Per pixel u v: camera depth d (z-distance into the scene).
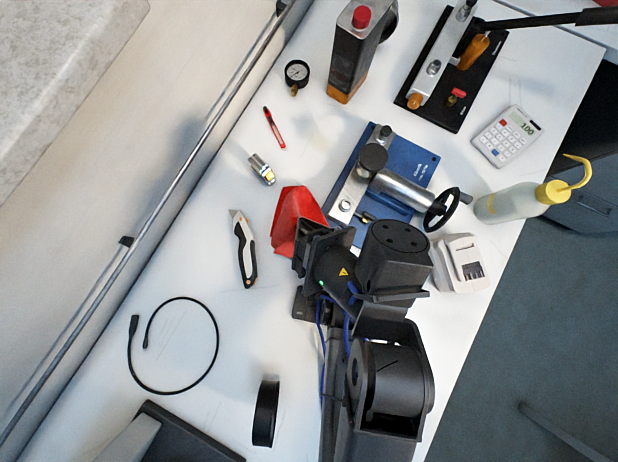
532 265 1.487
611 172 1.013
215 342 0.557
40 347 0.431
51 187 0.315
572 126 1.203
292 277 0.579
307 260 0.324
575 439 1.121
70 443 0.528
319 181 0.611
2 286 0.325
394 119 0.636
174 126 0.449
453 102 0.611
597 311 1.454
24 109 0.223
